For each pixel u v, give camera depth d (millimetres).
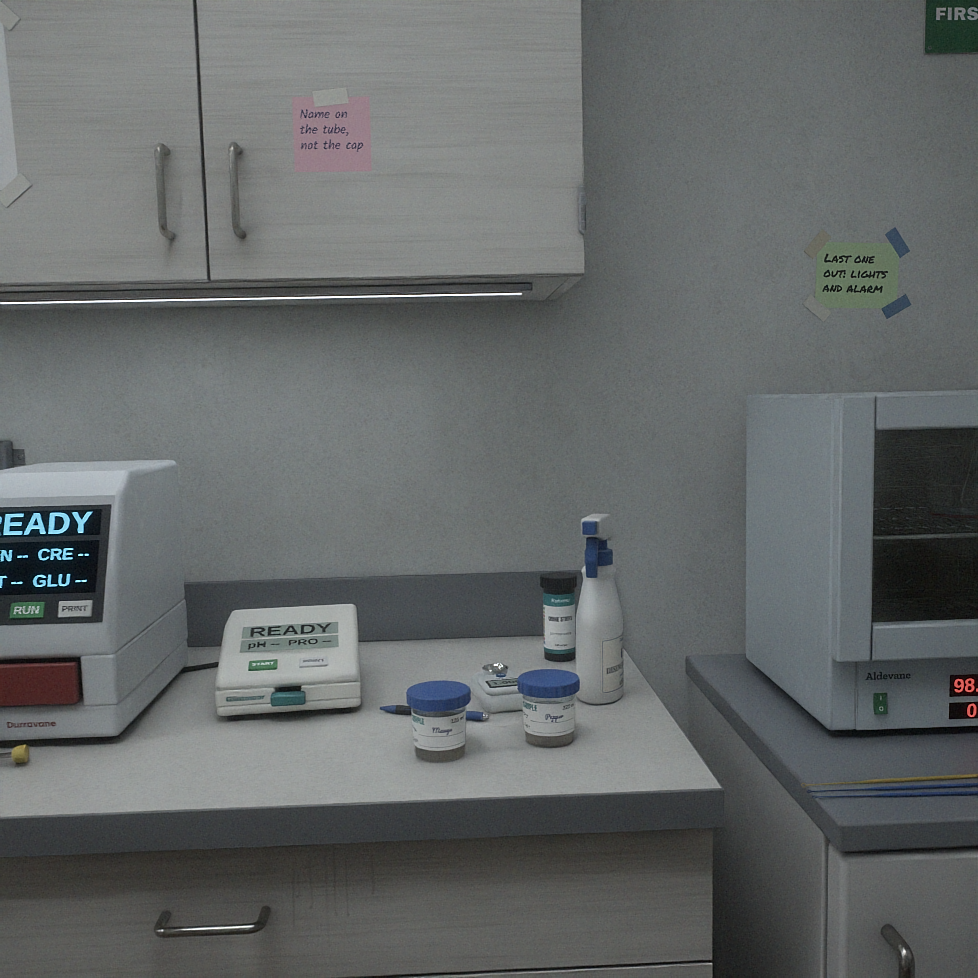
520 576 1527
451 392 1514
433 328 1503
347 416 1511
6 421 1488
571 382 1521
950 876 936
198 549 1520
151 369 1490
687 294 1516
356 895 955
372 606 1521
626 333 1517
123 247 1151
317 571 1532
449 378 1512
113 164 1141
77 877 941
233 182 1114
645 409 1530
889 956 942
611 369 1522
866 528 1093
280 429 1508
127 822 913
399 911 959
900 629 1106
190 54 1133
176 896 947
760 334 1527
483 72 1150
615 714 1158
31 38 1124
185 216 1151
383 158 1154
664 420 1533
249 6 1131
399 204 1160
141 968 953
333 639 1233
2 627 1073
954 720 1145
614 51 1475
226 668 1173
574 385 1522
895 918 938
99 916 946
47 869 939
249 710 1158
